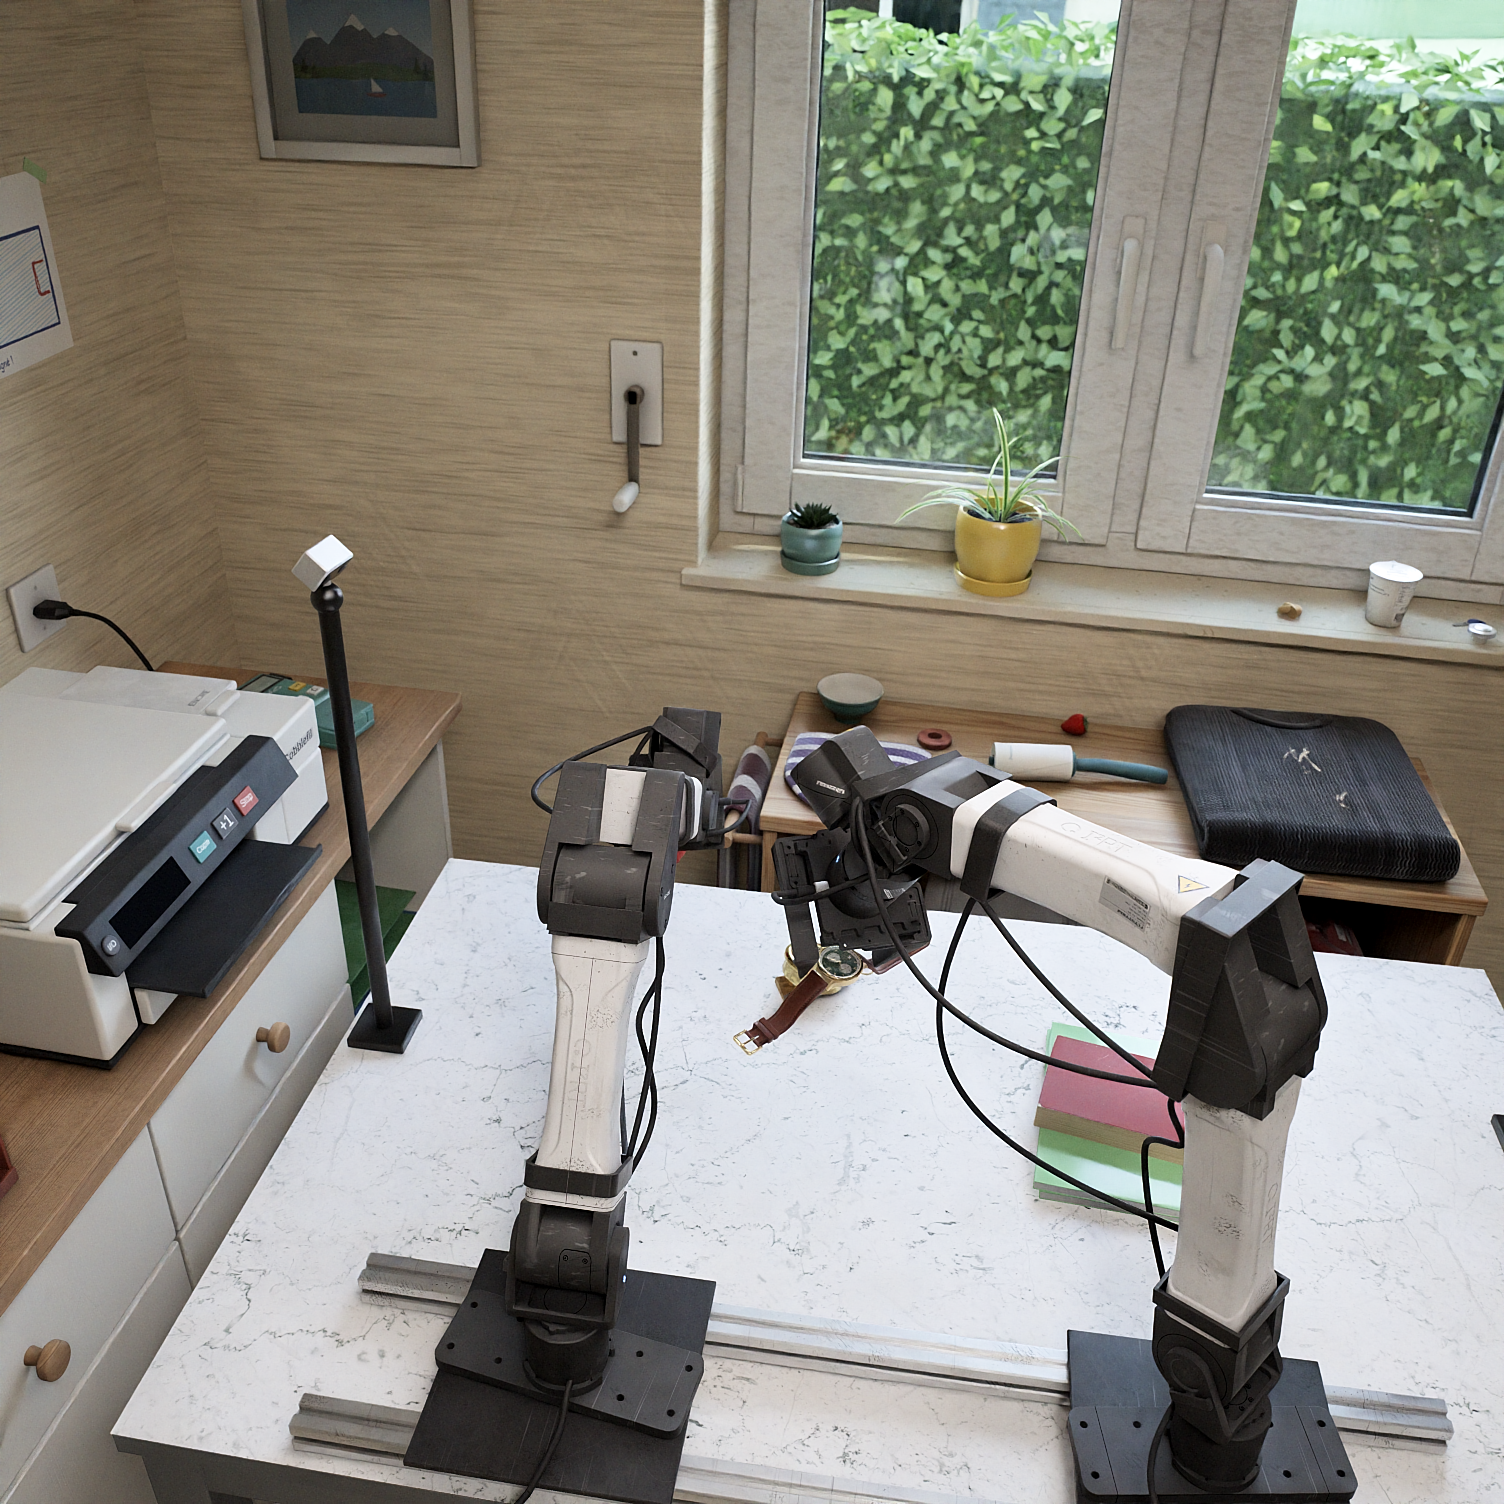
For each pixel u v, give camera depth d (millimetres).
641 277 1809
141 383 1867
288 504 2065
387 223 1832
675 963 1544
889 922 937
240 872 1408
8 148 1558
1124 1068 1351
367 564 2092
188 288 1925
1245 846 1638
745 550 2061
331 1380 1078
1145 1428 1011
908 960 921
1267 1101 822
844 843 1124
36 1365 1088
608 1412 1012
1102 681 1974
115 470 1833
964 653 1991
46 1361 1087
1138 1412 1023
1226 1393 921
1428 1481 1027
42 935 1173
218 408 2008
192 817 1323
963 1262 1197
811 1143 1314
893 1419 1064
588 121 1724
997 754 1810
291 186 1829
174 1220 1317
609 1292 995
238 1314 1128
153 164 1832
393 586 2102
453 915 1608
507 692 2160
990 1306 1158
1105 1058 1363
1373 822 1653
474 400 1933
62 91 1635
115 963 1186
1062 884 891
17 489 1646
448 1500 1006
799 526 1977
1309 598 1967
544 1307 1010
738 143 1846
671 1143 1309
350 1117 1325
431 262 1847
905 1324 1140
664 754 1303
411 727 1812
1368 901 1653
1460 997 1527
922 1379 1085
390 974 1512
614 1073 1000
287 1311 1132
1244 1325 907
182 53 1768
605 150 1738
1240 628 1874
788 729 1940
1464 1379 1104
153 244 1855
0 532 1625
